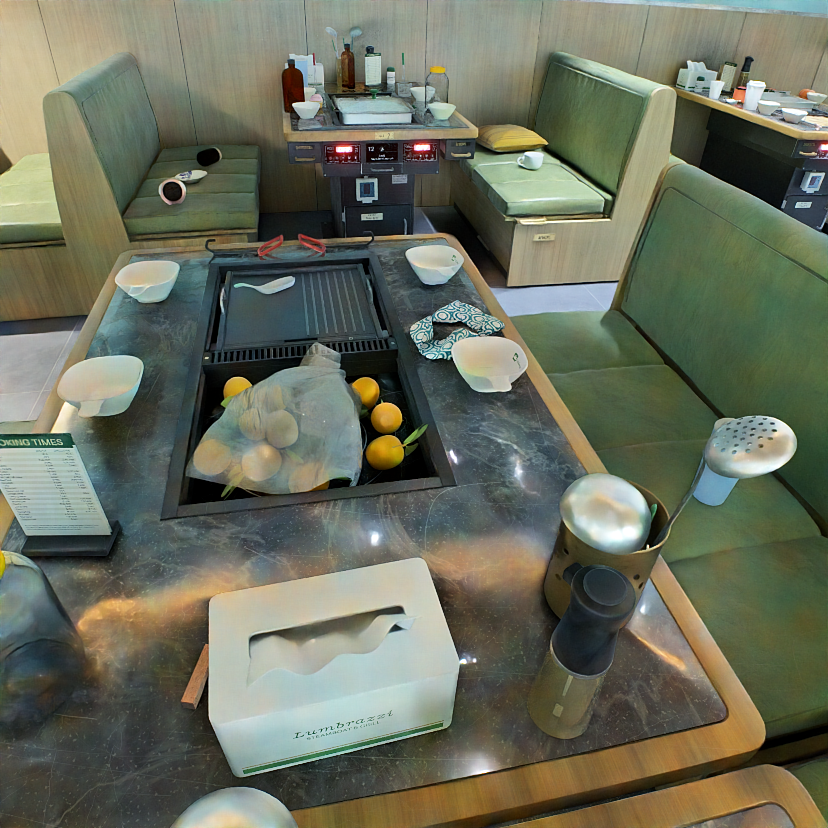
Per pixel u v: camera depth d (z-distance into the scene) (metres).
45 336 2.482
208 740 0.516
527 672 0.577
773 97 3.268
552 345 1.686
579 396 1.495
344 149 2.438
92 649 0.581
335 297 1.227
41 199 2.600
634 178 2.710
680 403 1.485
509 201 2.721
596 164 2.943
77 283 2.516
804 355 1.198
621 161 2.716
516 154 3.341
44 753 0.500
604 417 1.426
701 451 1.337
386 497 0.760
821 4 3.550
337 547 0.694
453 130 2.412
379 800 0.482
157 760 0.501
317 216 3.689
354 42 3.228
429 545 0.700
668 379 1.576
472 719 0.539
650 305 1.715
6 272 2.427
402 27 3.227
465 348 0.983
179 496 0.748
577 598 0.431
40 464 0.610
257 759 0.476
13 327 2.537
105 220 2.384
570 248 2.870
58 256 2.432
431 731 0.524
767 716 0.860
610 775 0.501
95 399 0.824
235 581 0.652
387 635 0.491
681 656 0.593
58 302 2.550
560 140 3.314
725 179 3.547
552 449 0.843
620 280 1.851
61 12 2.882
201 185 2.764
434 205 3.885
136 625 0.604
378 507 0.746
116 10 2.926
